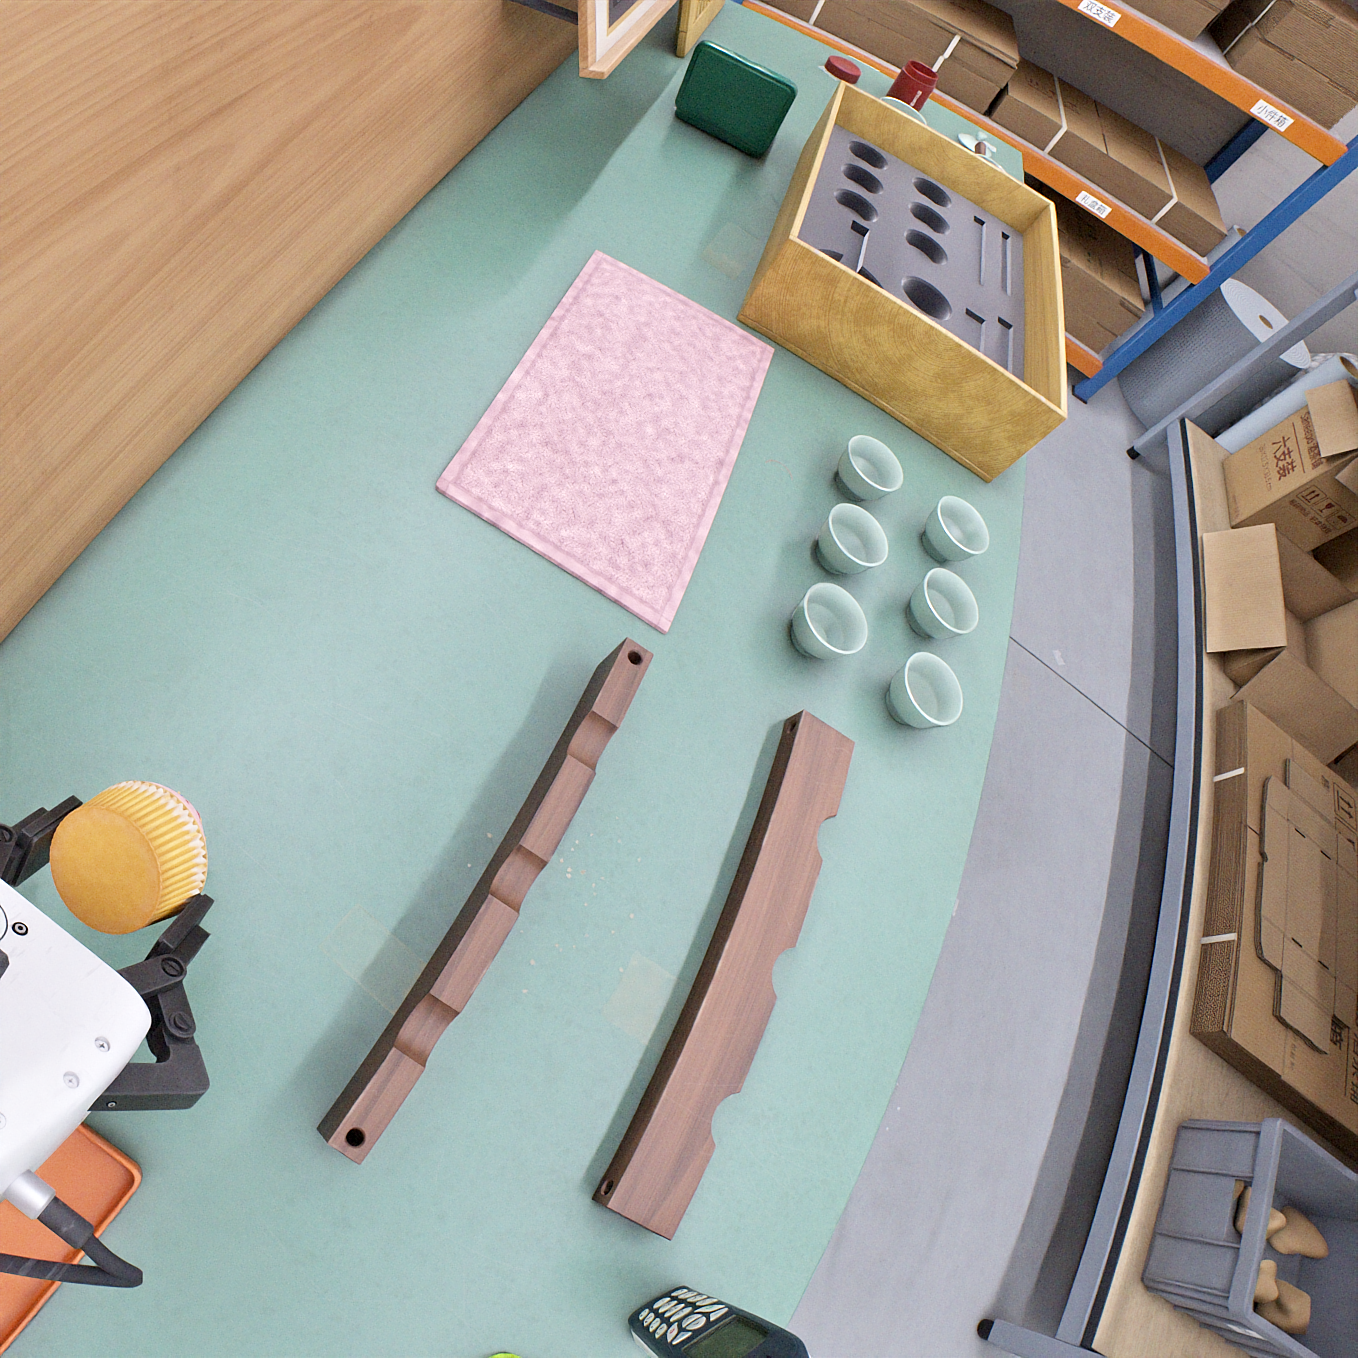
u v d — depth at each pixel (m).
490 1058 0.400
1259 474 1.156
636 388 0.581
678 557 0.517
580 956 0.419
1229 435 1.367
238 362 0.568
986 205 0.640
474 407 0.579
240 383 0.592
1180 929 0.890
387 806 0.460
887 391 0.563
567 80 0.790
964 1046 1.021
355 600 0.515
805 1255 0.336
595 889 0.434
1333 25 0.743
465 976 0.378
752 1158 0.363
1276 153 1.122
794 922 0.398
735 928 0.400
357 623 0.509
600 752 0.432
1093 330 1.506
